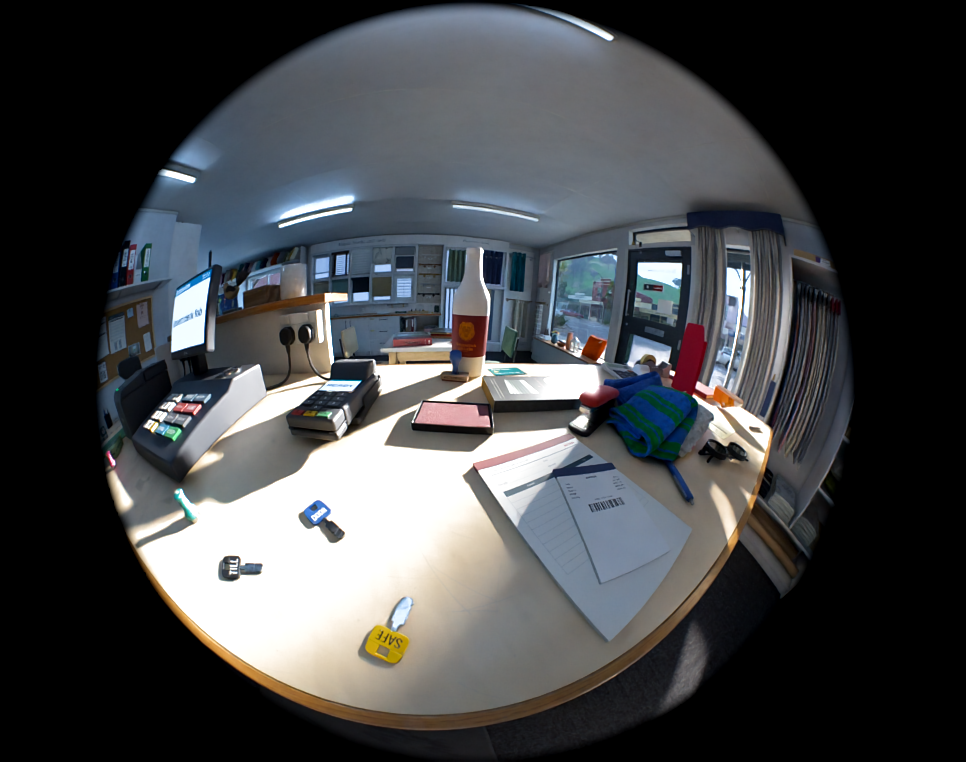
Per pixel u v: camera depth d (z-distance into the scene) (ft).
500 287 13.851
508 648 0.202
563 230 9.007
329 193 4.658
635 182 3.186
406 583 0.336
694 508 0.438
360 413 0.925
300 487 0.519
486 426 0.932
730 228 1.948
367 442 0.806
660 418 0.756
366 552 0.390
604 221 6.585
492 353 15.013
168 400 0.378
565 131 2.230
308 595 0.227
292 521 0.396
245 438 0.635
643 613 0.198
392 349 5.004
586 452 0.800
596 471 0.673
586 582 0.321
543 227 9.162
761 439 0.661
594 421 1.015
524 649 0.196
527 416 1.098
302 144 1.731
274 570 0.239
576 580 0.332
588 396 0.907
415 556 0.409
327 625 0.179
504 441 0.892
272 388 1.151
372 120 1.860
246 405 0.793
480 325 1.438
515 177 4.803
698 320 3.970
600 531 0.443
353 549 0.387
